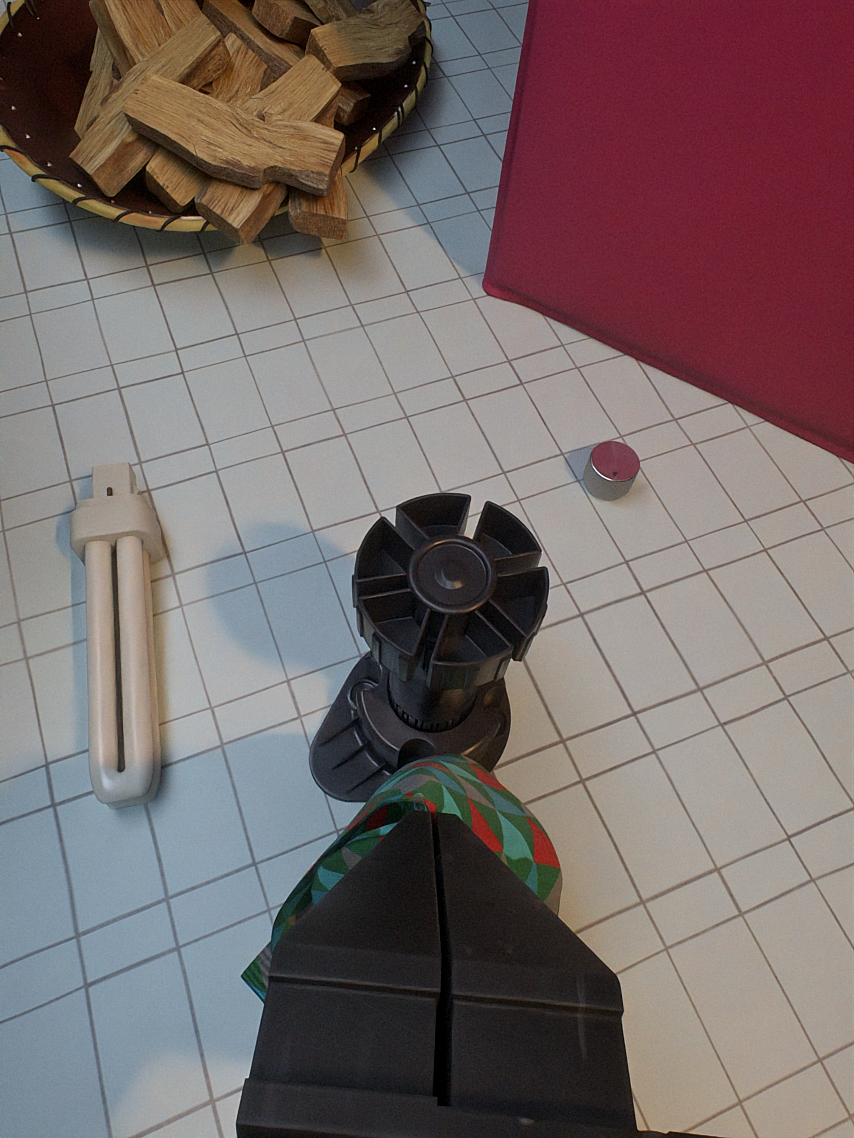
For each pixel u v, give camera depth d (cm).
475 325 47.1
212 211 42.2
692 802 34.3
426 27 54.7
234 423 42.9
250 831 33.0
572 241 41.9
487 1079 11.3
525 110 38.0
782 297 38.2
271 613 37.7
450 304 47.8
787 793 34.7
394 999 12.1
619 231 40.0
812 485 42.6
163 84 40.8
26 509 39.8
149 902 31.5
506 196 42.3
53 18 49.8
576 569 39.5
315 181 41.5
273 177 41.8
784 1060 30.0
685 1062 29.8
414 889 15.3
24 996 29.9
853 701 36.9
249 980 30.3
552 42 34.9
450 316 47.3
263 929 31.3
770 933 32.0
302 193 43.9
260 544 39.4
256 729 35.0
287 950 12.3
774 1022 30.6
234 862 32.4
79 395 43.3
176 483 40.9
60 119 48.7
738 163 34.6
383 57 49.3
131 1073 28.9
